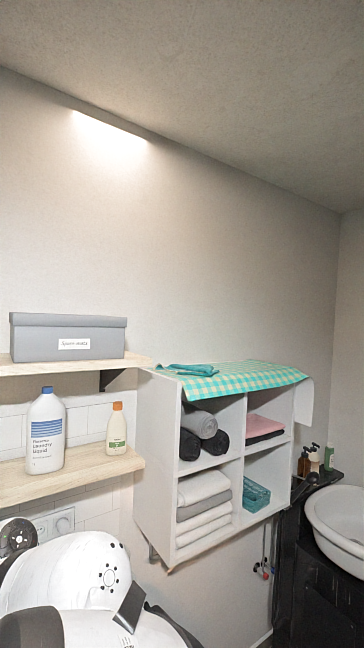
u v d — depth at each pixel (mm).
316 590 1404
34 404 814
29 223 895
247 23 686
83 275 993
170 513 917
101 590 290
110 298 1049
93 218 1002
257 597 1591
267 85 865
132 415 1120
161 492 964
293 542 1543
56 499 973
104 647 220
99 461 902
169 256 1177
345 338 1829
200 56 778
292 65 794
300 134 1087
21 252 887
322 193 1579
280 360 1600
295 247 1624
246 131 1083
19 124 868
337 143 1132
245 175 1386
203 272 1276
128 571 325
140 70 832
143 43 748
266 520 1518
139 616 268
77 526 1017
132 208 1079
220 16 673
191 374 992
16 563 361
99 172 1005
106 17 686
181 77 850
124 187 1058
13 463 869
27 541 514
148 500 1034
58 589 286
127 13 675
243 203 1388
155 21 691
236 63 795
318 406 1831
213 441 1012
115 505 1092
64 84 895
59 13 682
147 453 1047
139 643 240
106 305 1042
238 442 1085
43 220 916
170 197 1166
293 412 1238
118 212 1050
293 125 1038
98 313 1028
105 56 791
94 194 1000
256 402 1393
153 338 1155
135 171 1078
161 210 1146
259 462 1372
